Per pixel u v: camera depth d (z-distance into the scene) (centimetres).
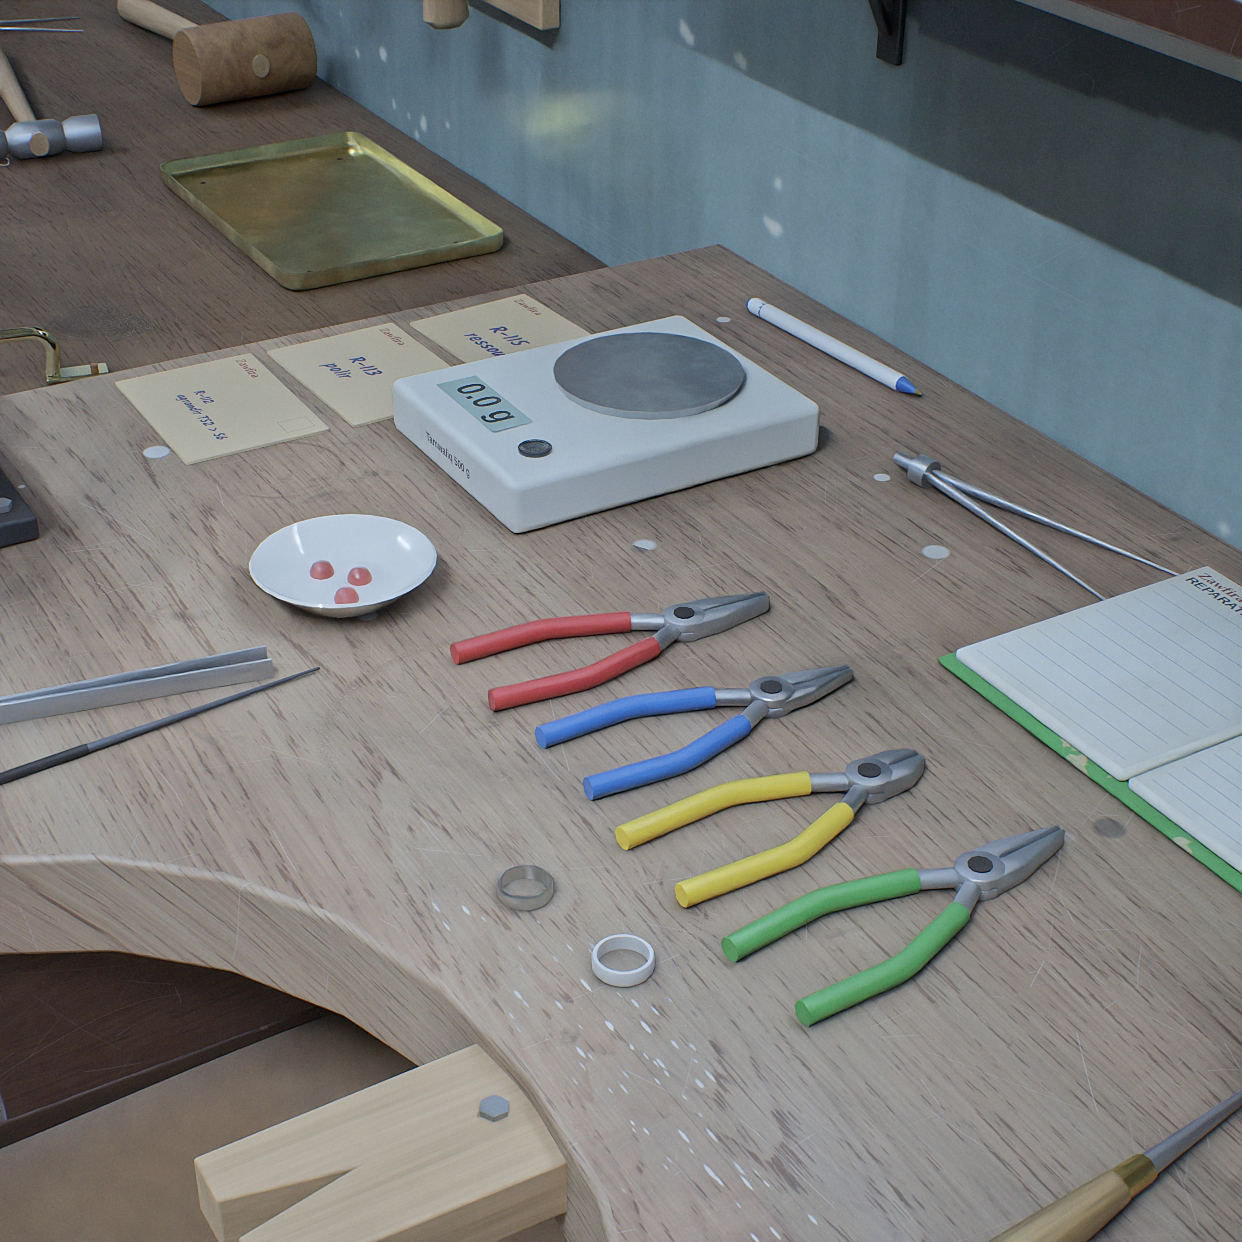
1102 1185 59.0
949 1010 67.0
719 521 95.0
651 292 118.2
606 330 113.5
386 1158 62.3
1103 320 97.6
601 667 82.8
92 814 75.5
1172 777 76.5
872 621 87.6
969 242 104.8
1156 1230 59.1
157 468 99.0
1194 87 88.8
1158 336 94.7
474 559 91.8
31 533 92.6
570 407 98.7
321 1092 85.6
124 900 74.2
